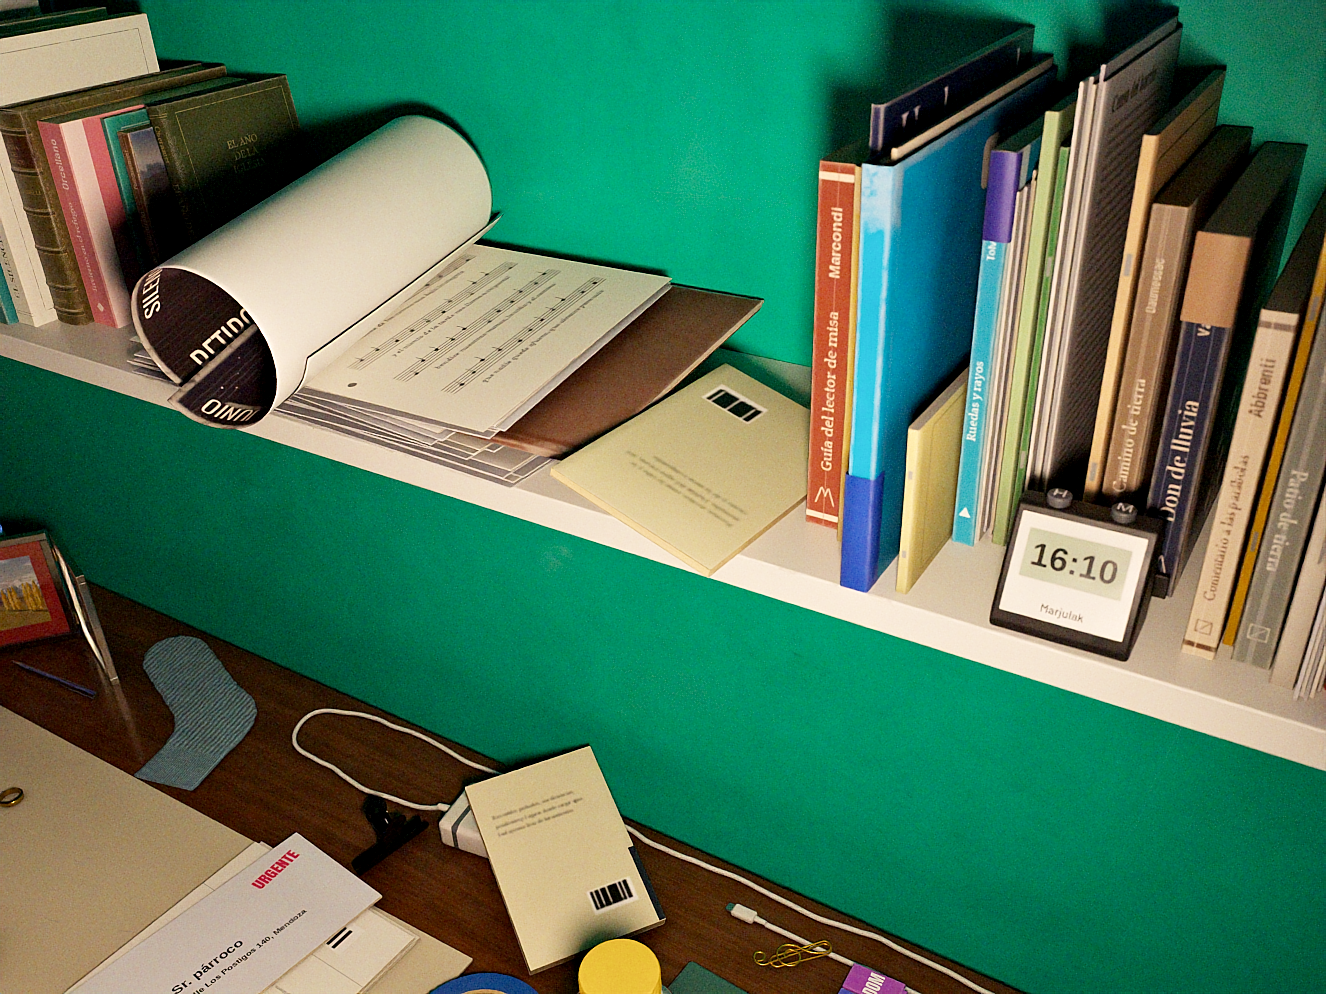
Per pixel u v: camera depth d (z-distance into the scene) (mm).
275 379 736
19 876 1068
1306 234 521
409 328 777
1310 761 492
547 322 768
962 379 575
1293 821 769
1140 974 895
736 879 1037
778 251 783
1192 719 513
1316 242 511
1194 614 519
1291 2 573
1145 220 507
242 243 672
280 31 932
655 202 817
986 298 545
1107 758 824
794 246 775
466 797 1097
